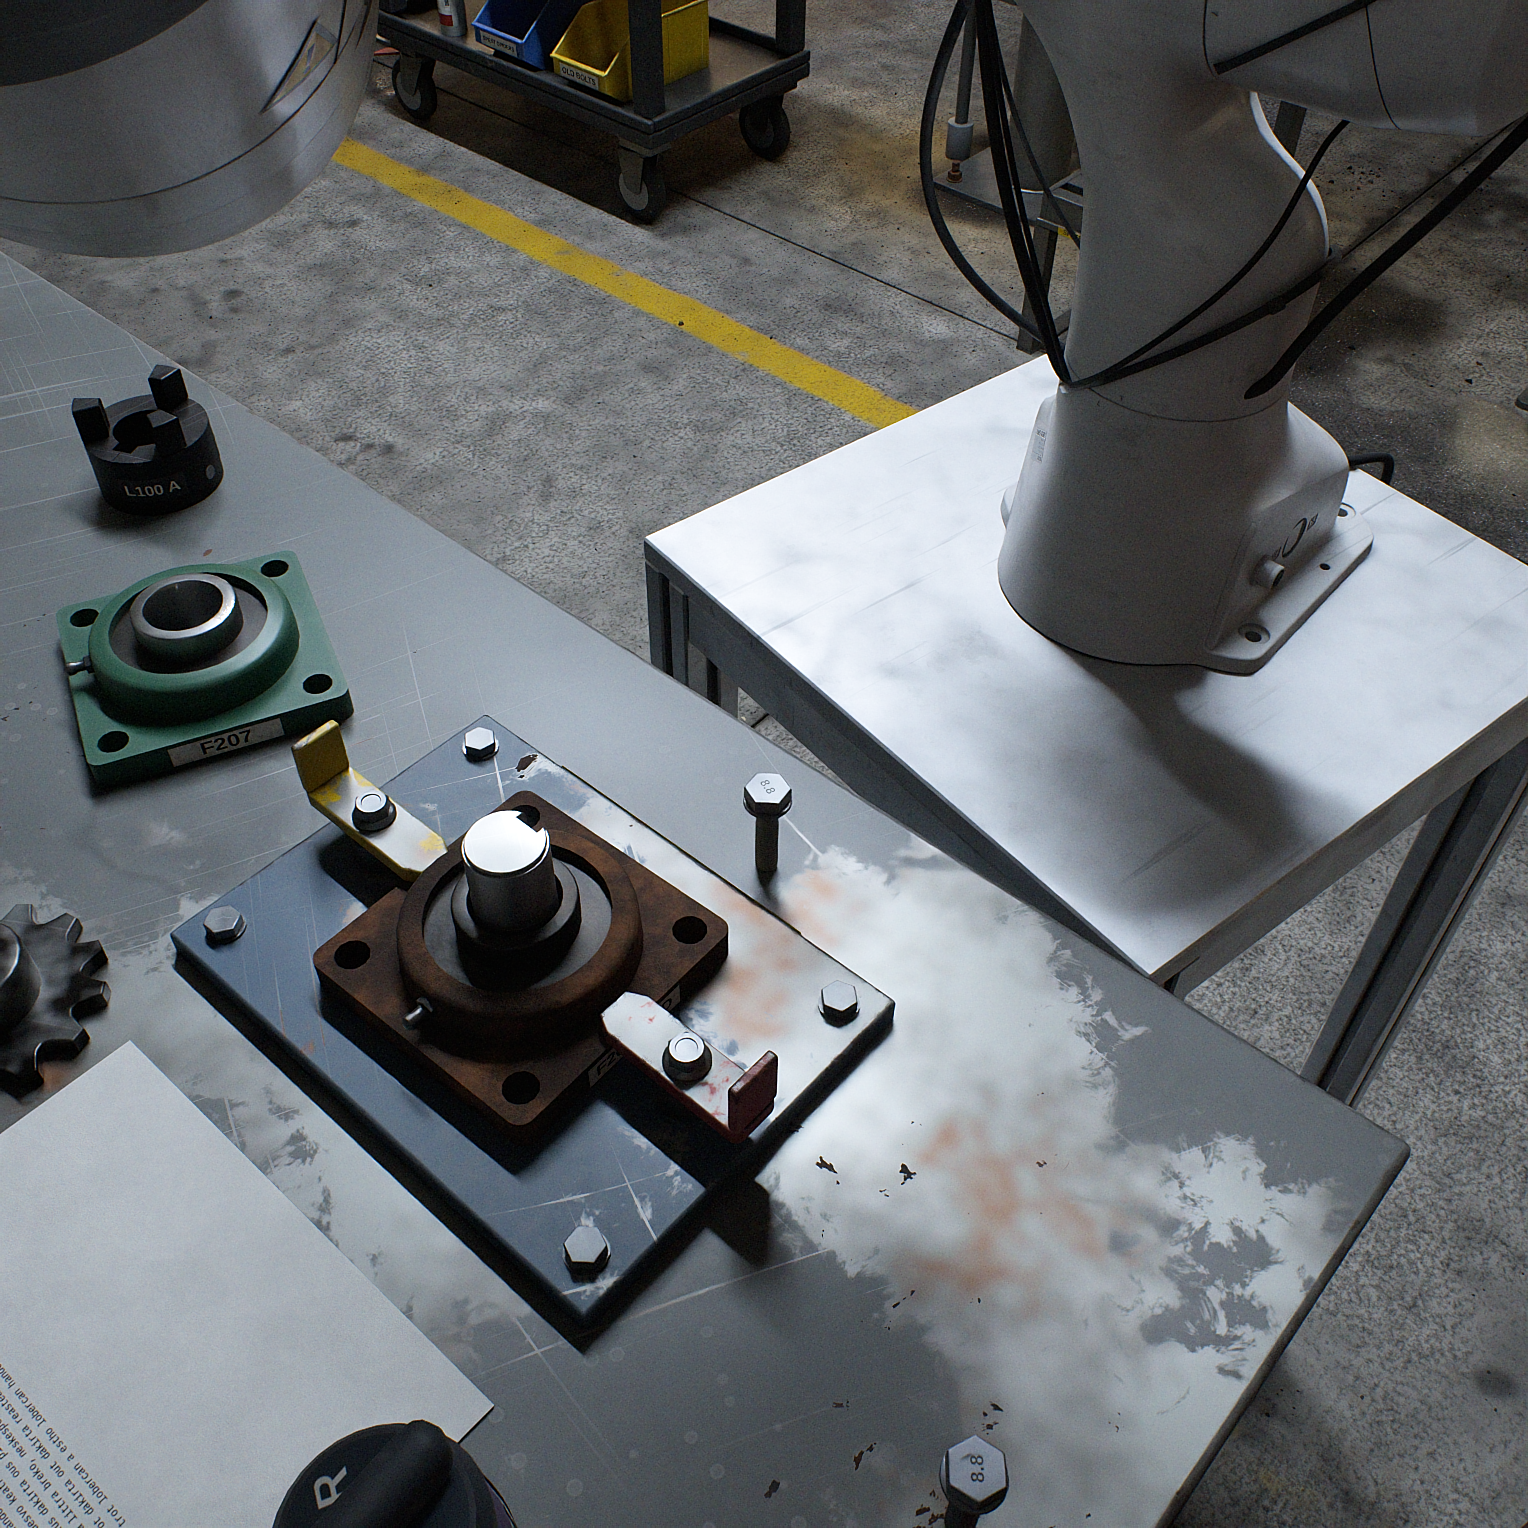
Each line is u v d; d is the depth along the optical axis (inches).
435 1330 20.14
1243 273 25.78
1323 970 67.85
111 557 31.13
